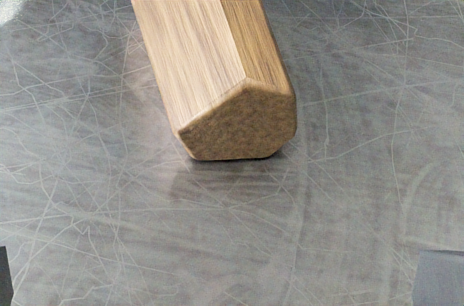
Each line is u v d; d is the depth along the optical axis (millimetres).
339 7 280
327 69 263
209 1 231
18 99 236
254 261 220
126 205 223
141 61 252
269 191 233
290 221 229
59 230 215
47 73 243
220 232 223
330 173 240
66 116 236
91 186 224
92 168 228
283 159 240
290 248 224
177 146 237
